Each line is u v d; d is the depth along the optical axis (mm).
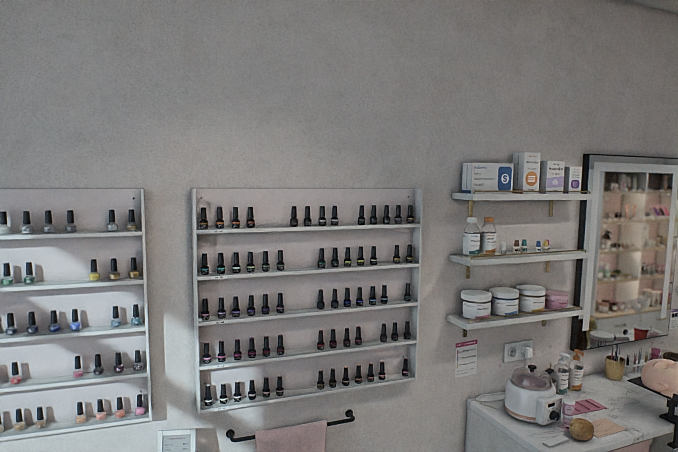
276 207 1639
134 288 1503
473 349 2005
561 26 1998
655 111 2252
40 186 1385
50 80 1365
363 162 1741
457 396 2003
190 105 1511
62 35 1364
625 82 2162
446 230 1897
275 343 1688
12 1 1310
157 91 1472
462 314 1944
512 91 1941
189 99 1508
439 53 1805
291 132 1635
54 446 1469
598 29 2073
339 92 1681
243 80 1561
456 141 1871
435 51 1798
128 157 1462
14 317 1390
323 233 1709
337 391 1732
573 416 1773
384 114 1750
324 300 1737
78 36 1379
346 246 1746
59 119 1385
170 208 1522
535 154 1887
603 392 2078
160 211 1512
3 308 1378
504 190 1820
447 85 1831
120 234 1421
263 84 1585
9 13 1310
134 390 1534
